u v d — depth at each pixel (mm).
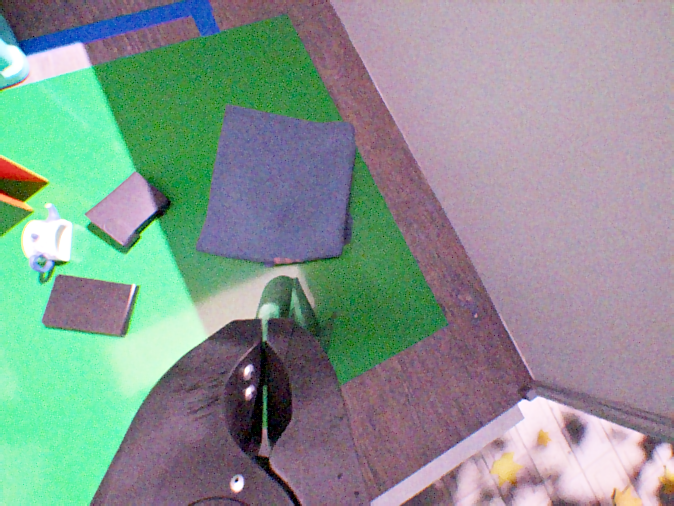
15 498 374
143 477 65
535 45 284
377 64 531
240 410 112
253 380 121
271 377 122
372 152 538
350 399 458
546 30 270
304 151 506
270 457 72
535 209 363
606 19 230
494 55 326
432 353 489
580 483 1218
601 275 322
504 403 491
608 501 1221
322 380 97
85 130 469
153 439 73
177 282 449
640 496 1245
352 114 546
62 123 465
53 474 384
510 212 400
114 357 419
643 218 264
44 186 445
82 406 403
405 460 453
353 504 64
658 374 310
